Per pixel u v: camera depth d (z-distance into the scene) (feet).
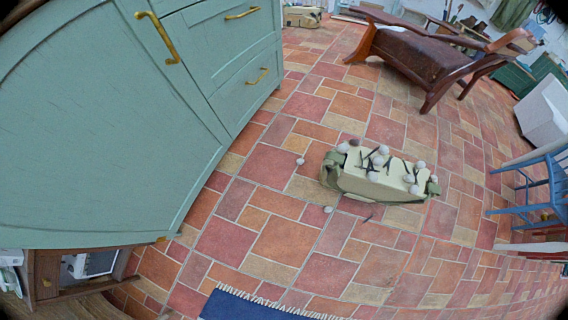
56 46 0.263
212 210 2.477
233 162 2.747
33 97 0.301
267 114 3.071
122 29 0.509
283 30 4.493
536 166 2.428
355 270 2.075
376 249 2.175
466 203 2.311
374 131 2.891
